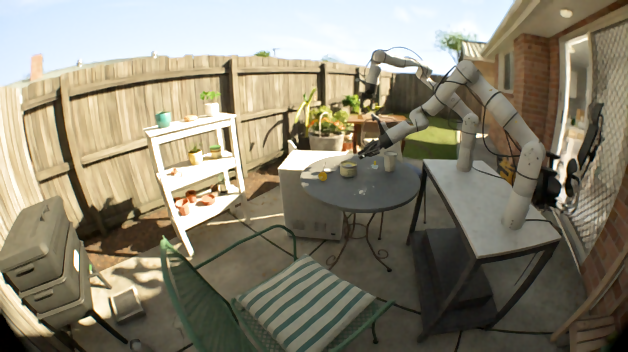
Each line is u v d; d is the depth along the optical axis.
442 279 0.819
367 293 0.622
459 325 0.590
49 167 0.736
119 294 0.687
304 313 0.525
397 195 0.891
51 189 0.742
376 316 0.391
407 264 1.230
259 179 2.621
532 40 1.679
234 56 2.329
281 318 0.505
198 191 2.200
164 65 1.662
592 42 0.586
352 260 1.330
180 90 1.867
